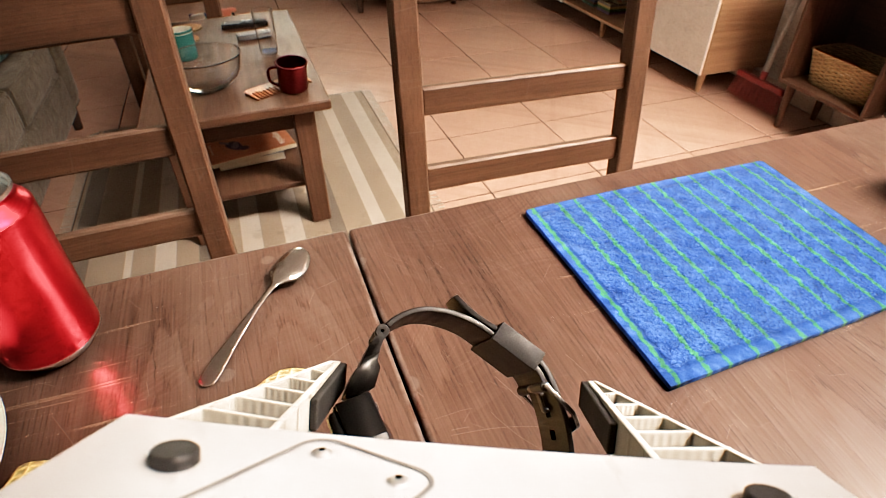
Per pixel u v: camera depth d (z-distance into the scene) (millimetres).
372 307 394
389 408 327
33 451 297
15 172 619
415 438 311
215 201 721
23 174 623
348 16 3489
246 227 1712
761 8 2392
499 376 347
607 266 423
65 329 329
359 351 361
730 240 450
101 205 1801
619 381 344
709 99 2540
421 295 403
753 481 72
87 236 688
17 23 549
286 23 1993
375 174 1965
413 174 805
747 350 358
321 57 2902
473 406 329
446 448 76
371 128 2245
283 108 1430
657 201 494
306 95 1485
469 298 401
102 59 2905
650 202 492
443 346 365
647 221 470
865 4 2091
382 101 2467
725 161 563
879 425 318
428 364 353
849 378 345
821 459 301
